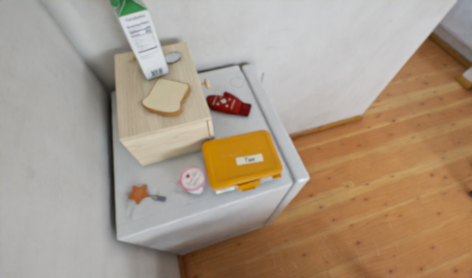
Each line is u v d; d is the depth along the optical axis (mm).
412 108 1919
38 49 493
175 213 607
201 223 719
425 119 1861
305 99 1346
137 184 647
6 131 353
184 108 585
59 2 576
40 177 399
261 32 847
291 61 1031
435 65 2211
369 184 1556
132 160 686
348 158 1657
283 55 983
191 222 664
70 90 582
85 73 701
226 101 775
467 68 2188
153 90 597
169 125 557
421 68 2184
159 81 615
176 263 1193
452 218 1448
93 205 545
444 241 1375
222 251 1321
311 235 1377
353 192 1524
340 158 1656
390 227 1411
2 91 366
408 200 1503
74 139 539
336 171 1601
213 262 1291
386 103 1942
